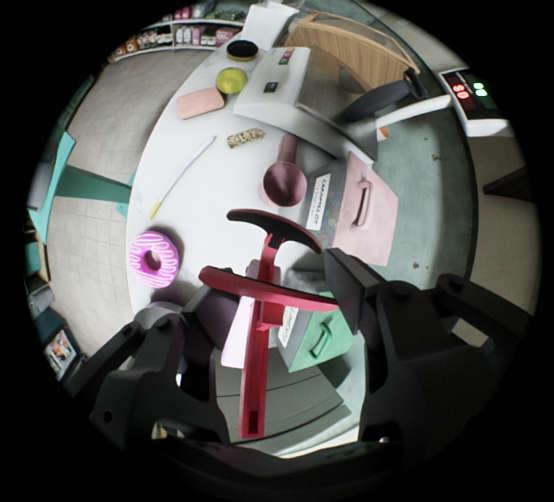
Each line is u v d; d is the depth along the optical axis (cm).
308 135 22.5
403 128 23.6
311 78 12.8
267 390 25.4
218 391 21.3
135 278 17.5
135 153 54.3
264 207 25.8
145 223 17.1
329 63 12.5
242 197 23.7
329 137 21.5
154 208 16.8
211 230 22.7
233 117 18.8
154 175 16.0
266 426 14.9
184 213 20.1
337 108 16.1
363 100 12.3
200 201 20.9
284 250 29.4
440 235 18.5
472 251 11.1
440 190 17.8
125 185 43.3
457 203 14.1
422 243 22.7
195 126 16.6
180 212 19.7
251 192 24.2
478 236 9.8
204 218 21.8
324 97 14.7
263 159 23.5
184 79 46.1
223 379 25.4
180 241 20.7
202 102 13.7
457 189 13.5
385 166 32.4
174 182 17.6
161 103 48.1
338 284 5.1
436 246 19.3
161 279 17.4
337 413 18.7
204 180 20.3
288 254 30.0
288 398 23.8
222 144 19.8
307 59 11.5
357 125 18.5
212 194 21.5
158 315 19.9
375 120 20.5
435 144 15.9
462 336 9.1
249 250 26.4
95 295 51.5
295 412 19.6
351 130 18.2
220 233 23.5
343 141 21.5
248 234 25.7
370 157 22.3
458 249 14.3
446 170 15.2
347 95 16.2
